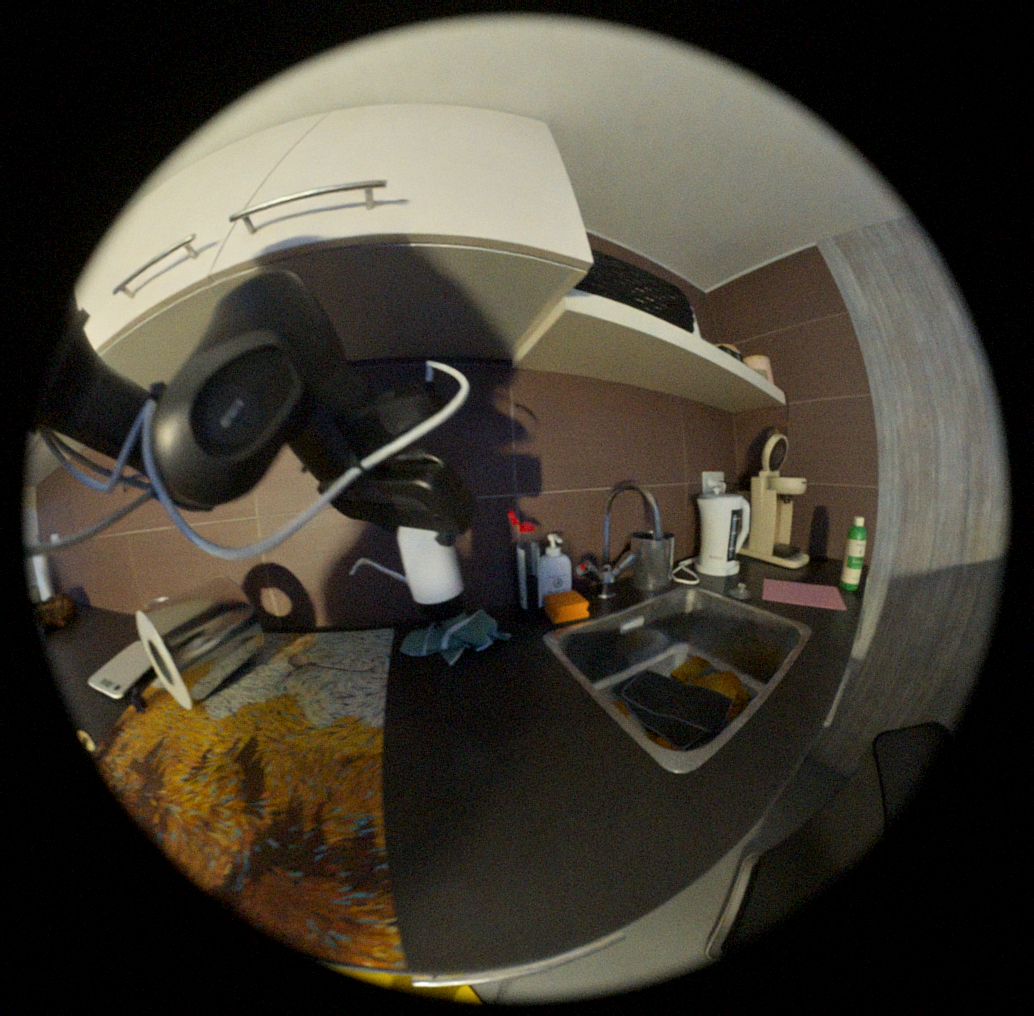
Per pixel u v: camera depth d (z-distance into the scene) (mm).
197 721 130
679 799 134
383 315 345
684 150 201
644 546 645
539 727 272
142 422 56
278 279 98
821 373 496
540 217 234
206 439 77
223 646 231
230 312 80
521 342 505
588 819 139
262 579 441
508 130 188
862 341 292
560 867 91
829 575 456
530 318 412
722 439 890
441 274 275
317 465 187
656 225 545
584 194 465
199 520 367
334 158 116
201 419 72
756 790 102
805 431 617
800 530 676
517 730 269
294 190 115
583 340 457
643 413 734
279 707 238
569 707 303
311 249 163
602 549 647
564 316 374
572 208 247
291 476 457
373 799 149
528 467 629
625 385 706
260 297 92
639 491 536
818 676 195
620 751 217
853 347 336
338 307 290
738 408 835
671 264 738
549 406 634
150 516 289
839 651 210
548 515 655
